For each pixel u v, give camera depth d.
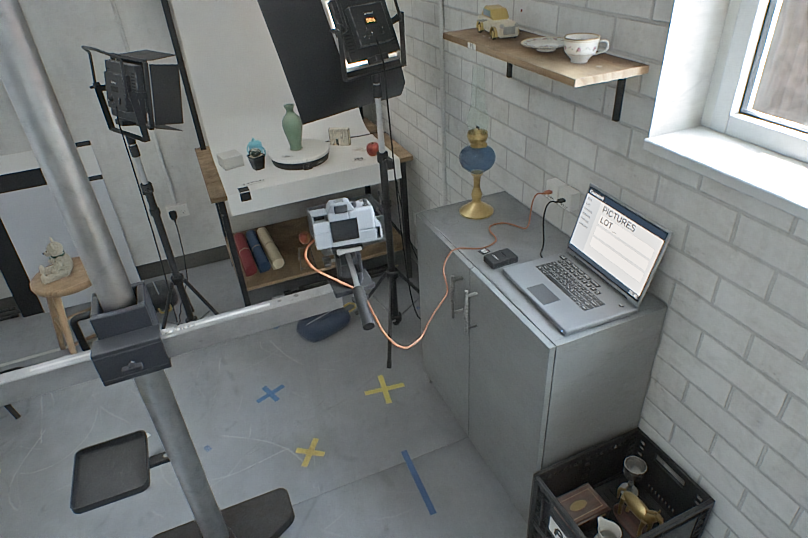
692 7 1.291
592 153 1.656
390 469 2.162
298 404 2.472
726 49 1.362
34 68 0.957
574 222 1.826
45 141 1.009
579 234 1.694
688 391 1.544
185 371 2.693
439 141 2.635
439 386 2.344
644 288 1.472
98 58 2.755
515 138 2.022
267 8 2.089
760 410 1.338
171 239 3.345
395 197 3.449
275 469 2.192
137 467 1.475
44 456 2.310
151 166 3.098
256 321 1.300
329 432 2.331
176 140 3.083
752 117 1.370
